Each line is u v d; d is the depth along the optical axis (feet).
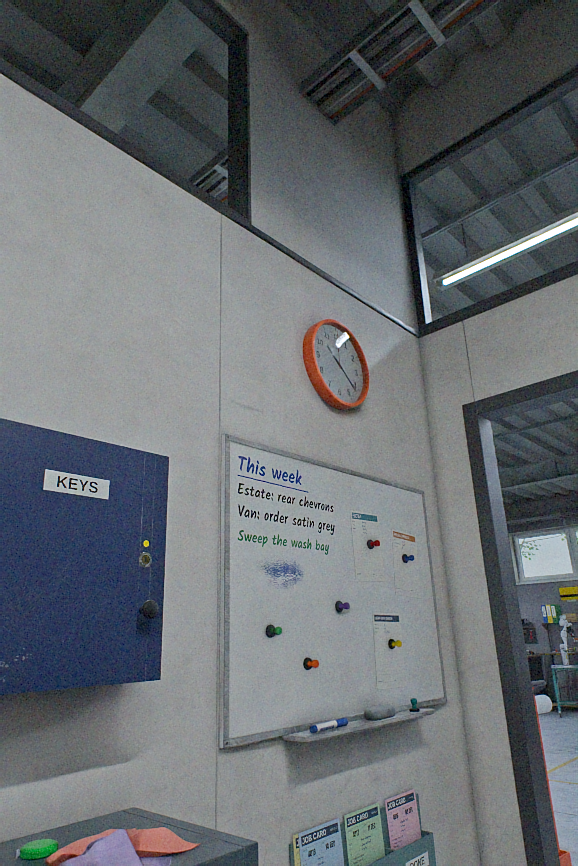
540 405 6.911
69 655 3.087
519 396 6.815
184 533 4.296
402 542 6.344
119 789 3.488
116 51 8.136
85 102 7.813
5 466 3.085
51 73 8.721
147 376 4.405
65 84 8.599
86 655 3.154
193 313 4.930
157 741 3.739
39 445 3.251
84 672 3.123
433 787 5.747
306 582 5.064
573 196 11.576
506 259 10.928
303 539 5.174
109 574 3.367
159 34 6.977
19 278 3.831
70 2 7.777
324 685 4.913
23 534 3.067
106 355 4.181
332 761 4.829
